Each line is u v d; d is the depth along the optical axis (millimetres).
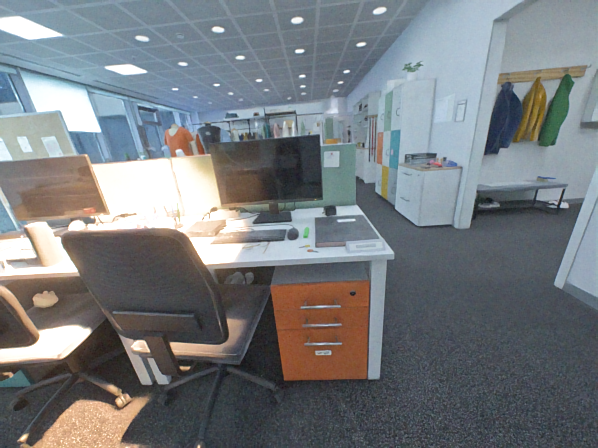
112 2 2616
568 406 977
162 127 8113
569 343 1251
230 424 1015
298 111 5822
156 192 1535
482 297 1644
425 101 3160
